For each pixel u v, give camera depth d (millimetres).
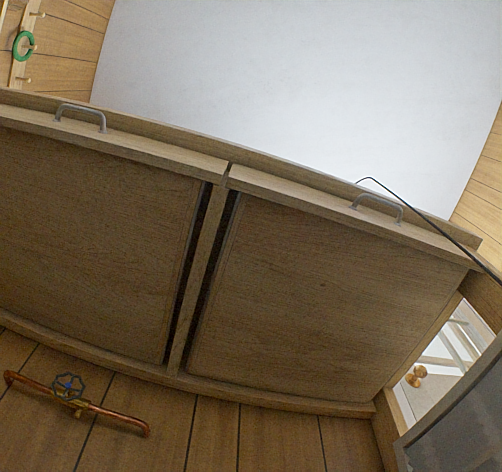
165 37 1665
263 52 1722
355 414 694
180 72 1767
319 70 1767
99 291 547
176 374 620
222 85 1810
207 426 581
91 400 533
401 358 632
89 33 1454
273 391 679
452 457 379
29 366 531
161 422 553
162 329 585
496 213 1709
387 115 1880
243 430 598
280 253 511
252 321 574
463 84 1755
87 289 546
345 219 466
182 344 578
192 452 514
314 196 496
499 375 380
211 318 571
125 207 475
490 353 408
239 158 533
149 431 500
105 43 1656
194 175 436
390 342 607
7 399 439
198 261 497
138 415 548
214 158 514
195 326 696
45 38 1105
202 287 648
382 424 653
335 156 2008
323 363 629
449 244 544
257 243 503
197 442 538
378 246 507
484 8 1486
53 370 553
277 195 450
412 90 1800
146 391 608
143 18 1601
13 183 451
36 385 459
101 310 568
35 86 1203
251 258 515
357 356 622
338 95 1834
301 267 523
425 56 1693
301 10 1601
